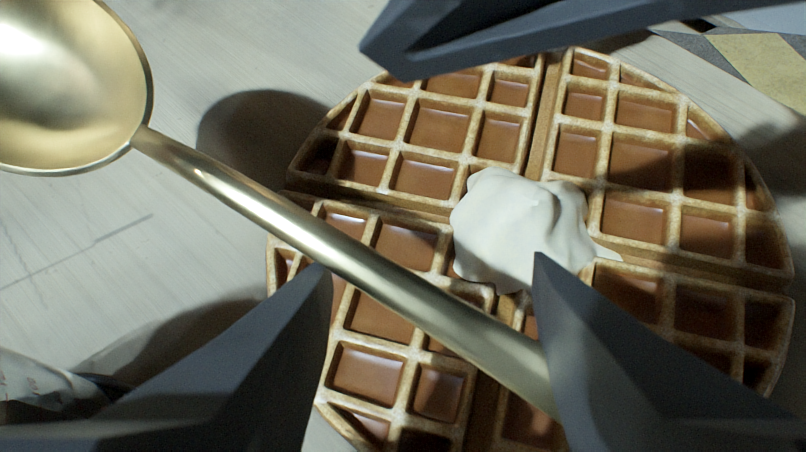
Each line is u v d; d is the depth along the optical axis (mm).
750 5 71
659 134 208
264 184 229
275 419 94
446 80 232
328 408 172
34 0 156
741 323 176
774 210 192
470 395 172
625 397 80
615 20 76
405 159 215
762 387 167
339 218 207
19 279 217
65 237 224
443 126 222
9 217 229
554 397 112
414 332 181
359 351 184
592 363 91
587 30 78
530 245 176
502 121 221
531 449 164
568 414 105
